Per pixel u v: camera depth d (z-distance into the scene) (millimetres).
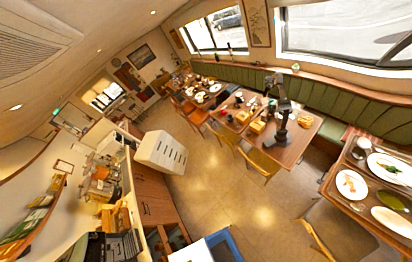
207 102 1937
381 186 543
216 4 1396
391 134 758
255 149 1396
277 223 1156
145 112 4411
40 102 982
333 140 1086
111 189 1092
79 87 2748
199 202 1654
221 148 2104
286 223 1120
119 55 3072
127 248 739
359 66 822
